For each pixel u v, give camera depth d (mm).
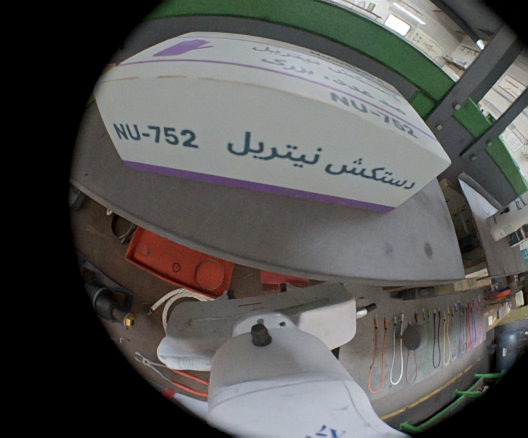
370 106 80
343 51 181
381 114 80
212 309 131
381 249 122
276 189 109
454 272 142
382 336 469
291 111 64
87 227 219
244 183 101
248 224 96
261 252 90
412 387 943
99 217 268
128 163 69
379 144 81
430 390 925
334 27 151
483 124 220
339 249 110
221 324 112
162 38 123
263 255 90
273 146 79
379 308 528
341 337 132
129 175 72
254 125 68
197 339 84
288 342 73
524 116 1963
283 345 70
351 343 428
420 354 455
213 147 75
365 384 347
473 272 367
